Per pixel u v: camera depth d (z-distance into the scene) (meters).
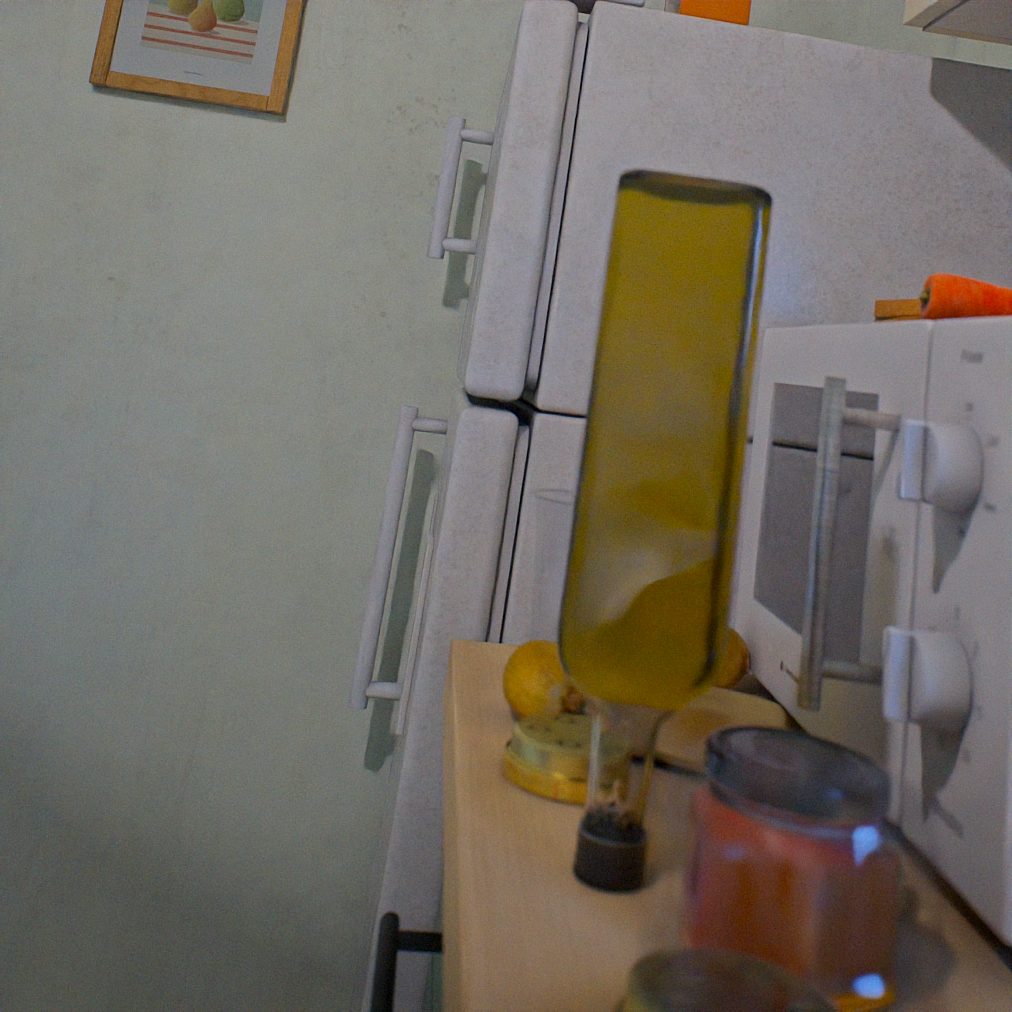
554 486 1.011
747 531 0.945
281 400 1.566
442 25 1.671
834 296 1.069
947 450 0.569
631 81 1.074
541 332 1.041
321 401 1.572
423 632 0.993
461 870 0.529
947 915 0.562
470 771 0.646
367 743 1.520
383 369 1.589
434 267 1.618
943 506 0.578
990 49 1.644
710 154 1.074
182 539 1.526
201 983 1.462
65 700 1.484
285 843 1.493
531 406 1.143
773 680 0.832
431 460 1.580
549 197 1.052
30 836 1.460
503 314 1.027
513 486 1.018
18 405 1.525
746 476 1.034
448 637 0.982
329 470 1.561
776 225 1.072
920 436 0.582
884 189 1.091
